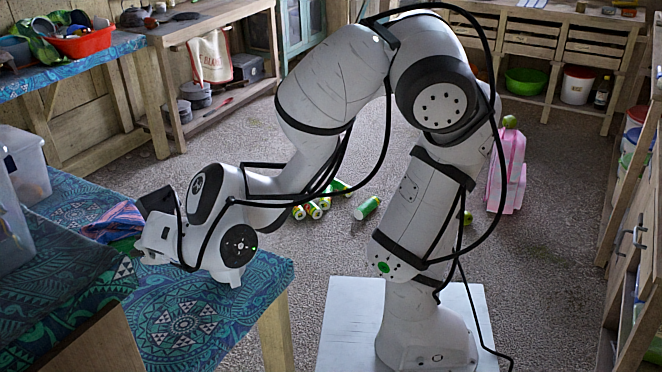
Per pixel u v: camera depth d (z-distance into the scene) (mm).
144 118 3601
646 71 3145
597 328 2137
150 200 884
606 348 1896
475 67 3972
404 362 1023
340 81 651
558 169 3226
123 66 3339
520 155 2626
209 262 771
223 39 3409
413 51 637
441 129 644
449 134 720
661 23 2722
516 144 2635
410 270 815
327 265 2503
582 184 3075
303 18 4384
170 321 1130
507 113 3933
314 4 4503
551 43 3467
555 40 3444
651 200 1597
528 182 3103
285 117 695
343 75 647
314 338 2124
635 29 3171
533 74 3965
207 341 1082
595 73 3597
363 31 651
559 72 3908
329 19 4760
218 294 1199
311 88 665
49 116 2918
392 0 6157
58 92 3028
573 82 3580
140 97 3599
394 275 825
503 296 2306
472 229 2724
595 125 3742
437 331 1002
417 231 809
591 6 3436
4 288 726
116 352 792
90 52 2703
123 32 3057
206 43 3244
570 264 2477
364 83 656
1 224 748
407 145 3522
